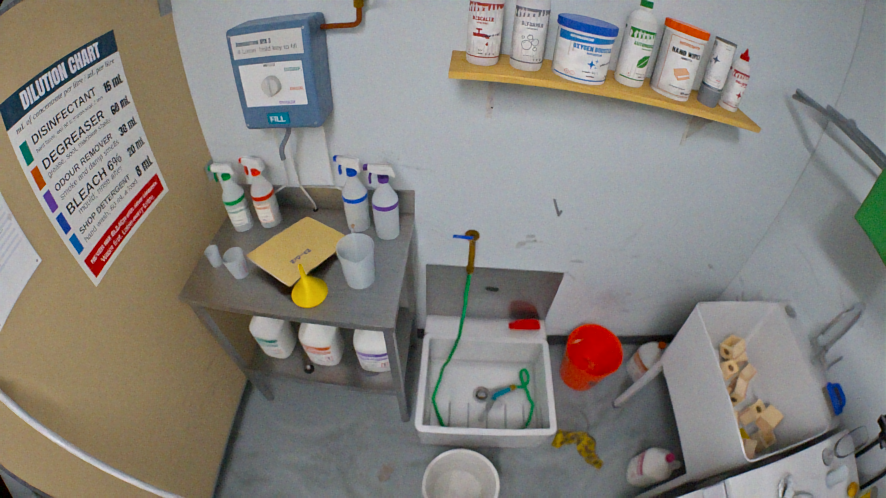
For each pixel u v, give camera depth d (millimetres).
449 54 947
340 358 1499
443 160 1197
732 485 593
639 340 1950
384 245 1221
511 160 1184
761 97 906
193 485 983
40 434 380
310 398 1670
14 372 348
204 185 1175
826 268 936
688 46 712
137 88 747
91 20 494
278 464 1399
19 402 340
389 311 1032
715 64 750
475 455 1310
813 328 970
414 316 1749
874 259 687
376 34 909
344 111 1080
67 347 545
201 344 1178
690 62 738
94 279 663
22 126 373
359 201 1171
